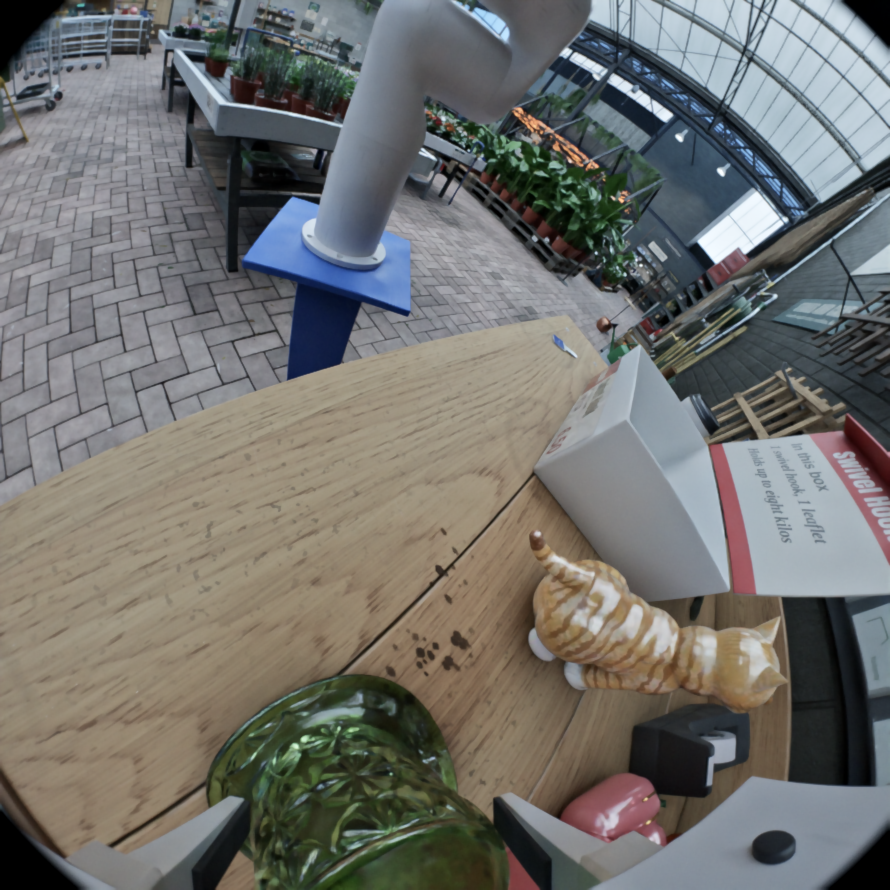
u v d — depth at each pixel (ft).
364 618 0.365
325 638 0.326
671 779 0.334
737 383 2.990
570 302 12.747
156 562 0.252
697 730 0.446
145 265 2.804
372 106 0.596
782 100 5.486
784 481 0.632
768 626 0.262
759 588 0.450
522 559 0.565
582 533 0.701
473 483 0.588
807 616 0.675
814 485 0.546
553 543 0.633
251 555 0.325
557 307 11.041
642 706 0.541
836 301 2.033
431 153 14.086
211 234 3.685
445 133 8.008
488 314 7.254
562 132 17.069
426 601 0.424
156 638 0.215
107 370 2.149
